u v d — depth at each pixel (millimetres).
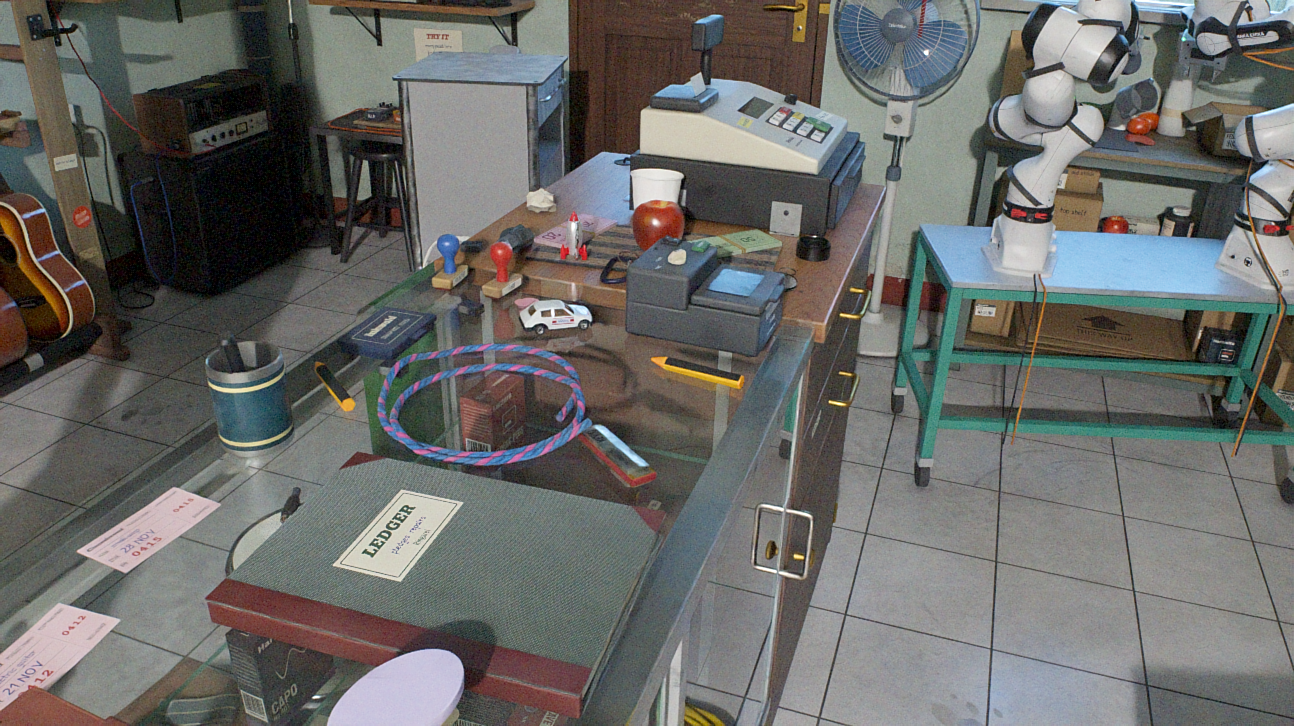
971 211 3320
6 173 3027
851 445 2680
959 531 2338
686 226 1561
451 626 697
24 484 2409
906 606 2093
